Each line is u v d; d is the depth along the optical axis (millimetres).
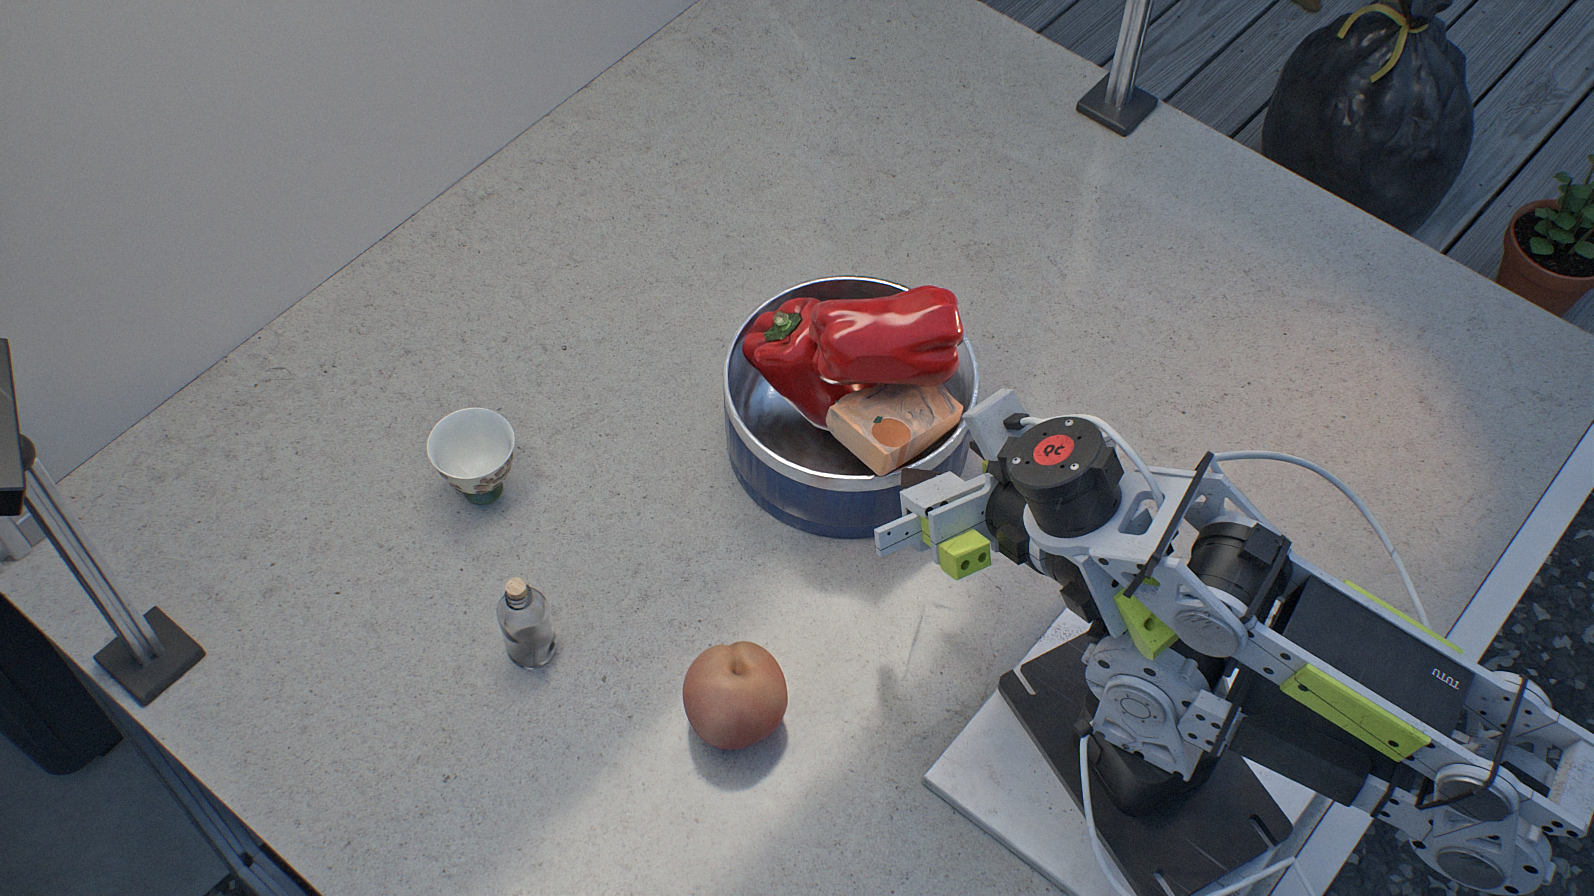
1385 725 970
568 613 1307
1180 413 1434
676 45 1687
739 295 1499
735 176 1583
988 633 1306
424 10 1405
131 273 1304
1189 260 1535
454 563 1331
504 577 1325
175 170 1282
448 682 1271
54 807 2128
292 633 1292
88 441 1369
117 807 2130
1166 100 2945
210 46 1242
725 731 1193
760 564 1337
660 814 1213
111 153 1223
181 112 1255
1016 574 1337
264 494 1365
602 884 1182
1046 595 1327
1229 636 976
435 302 1486
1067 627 1295
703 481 1382
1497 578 1349
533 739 1245
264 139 1339
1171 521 970
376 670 1275
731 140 1611
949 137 1620
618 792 1222
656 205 1560
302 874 1181
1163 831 1190
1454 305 1511
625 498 1371
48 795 2137
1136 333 1484
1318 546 1359
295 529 1346
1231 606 970
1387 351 1478
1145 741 1129
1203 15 3054
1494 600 1337
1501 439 1426
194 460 1383
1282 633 1019
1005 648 1298
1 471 982
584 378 1441
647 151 1600
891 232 1547
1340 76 2545
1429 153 2524
